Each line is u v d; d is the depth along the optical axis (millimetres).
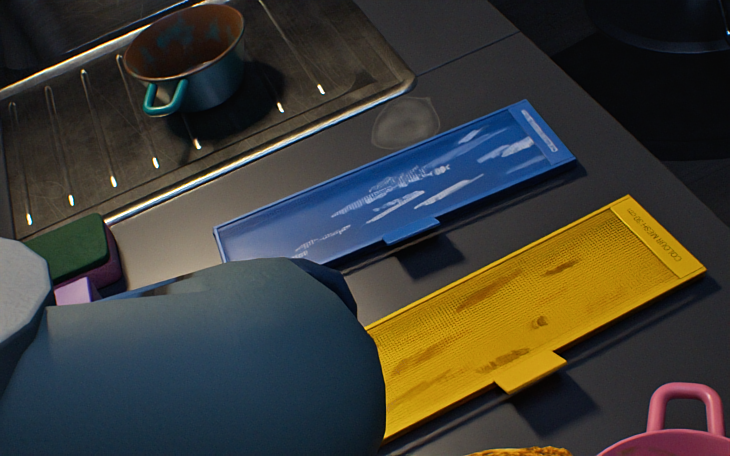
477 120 803
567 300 647
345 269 737
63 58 1084
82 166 932
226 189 843
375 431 72
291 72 956
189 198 847
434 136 803
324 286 76
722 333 611
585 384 611
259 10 1060
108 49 1081
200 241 802
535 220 723
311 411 66
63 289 653
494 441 598
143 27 1088
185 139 920
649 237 667
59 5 1364
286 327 67
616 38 2346
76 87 1043
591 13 2442
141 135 944
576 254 688
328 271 82
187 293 68
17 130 1008
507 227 726
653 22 2323
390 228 754
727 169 1957
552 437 590
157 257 802
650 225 674
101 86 1031
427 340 653
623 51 2302
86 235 795
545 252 696
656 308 638
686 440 503
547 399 610
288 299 69
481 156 788
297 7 1044
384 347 671
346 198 792
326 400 67
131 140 942
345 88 913
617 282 662
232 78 926
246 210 816
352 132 855
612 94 2200
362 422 69
